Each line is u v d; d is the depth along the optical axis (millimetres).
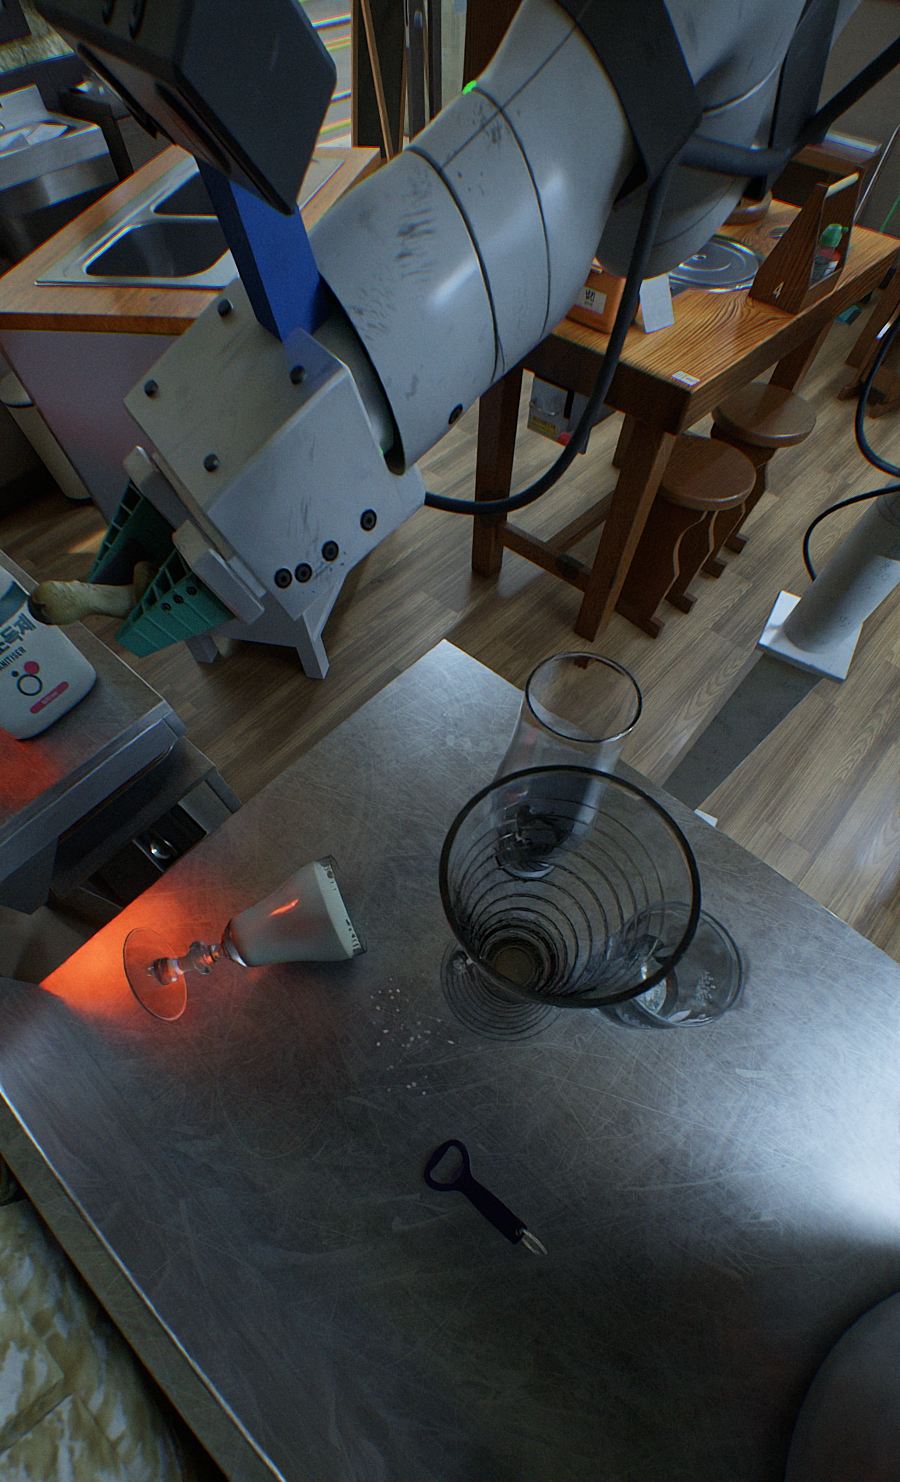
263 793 437
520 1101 348
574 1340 299
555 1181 330
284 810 431
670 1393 288
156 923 397
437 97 1989
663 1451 278
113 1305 226
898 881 1304
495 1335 300
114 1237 242
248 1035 366
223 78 83
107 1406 220
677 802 428
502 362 179
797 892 398
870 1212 319
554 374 1034
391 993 375
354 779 440
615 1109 345
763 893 399
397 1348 299
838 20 152
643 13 121
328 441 157
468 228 144
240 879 409
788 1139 336
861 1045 356
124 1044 364
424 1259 315
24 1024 324
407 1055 360
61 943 593
